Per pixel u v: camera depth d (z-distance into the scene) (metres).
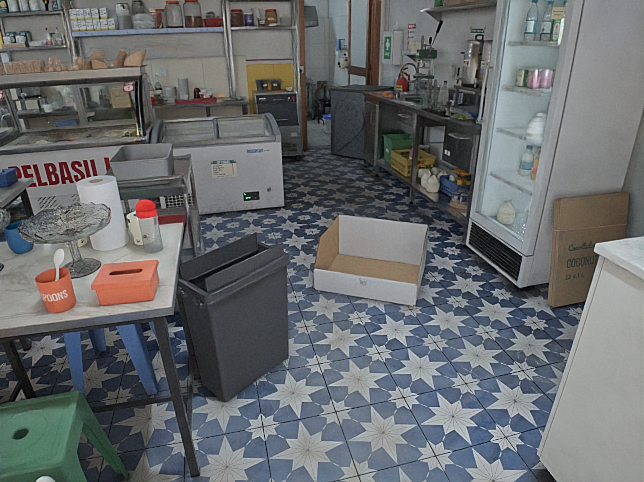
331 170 4.936
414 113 3.590
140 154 2.225
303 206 3.879
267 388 1.852
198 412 1.728
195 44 5.016
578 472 1.236
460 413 1.712
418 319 2.304
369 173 4.815
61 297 1.084
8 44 4.298
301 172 4.872
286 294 1.874
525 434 1.608
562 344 2.090
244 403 1.774
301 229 3.410
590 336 1.150
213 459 1.527
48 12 4.262
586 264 2.358
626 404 1.051
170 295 1.175
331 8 7.667
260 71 5.323
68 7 4.527
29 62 3.244
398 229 2.781
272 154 3.635
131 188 1.949
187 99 4.938
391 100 4.010
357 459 1.527
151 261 1.208
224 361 1.693
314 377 1.912
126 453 1.544
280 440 1.605
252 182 3.693
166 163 1.962
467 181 3.546
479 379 1.885
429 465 1.499
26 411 1.157
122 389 1.841
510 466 1.484
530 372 1.917
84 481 1.106
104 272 1.151
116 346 2.107
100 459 1.517
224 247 1.763
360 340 2.148
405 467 1.494
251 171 3.650
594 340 1.138
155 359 2.021
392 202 3.956
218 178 3.604
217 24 4.738
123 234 1.459
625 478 1.068
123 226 1.457
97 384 1.866
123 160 2.160
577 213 2.266
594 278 1.120
